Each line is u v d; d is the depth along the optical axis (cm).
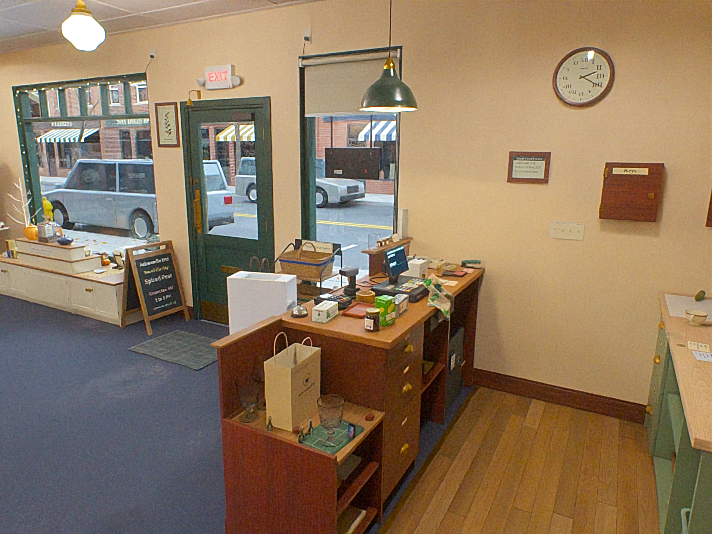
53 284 519.6
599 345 318.9
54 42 520.3
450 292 279.3
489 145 328.8
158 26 447.5
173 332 463.4
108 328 475.1
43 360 401.2
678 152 278.9
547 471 266.4
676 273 290.5
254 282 343.0
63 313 517.7
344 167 393.1
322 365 226.2
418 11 334.9
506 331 347.2
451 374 327.7
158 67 462.2
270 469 195.5
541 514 234.5
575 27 291.9
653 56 276.2
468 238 347.9
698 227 281.0
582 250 313.1
